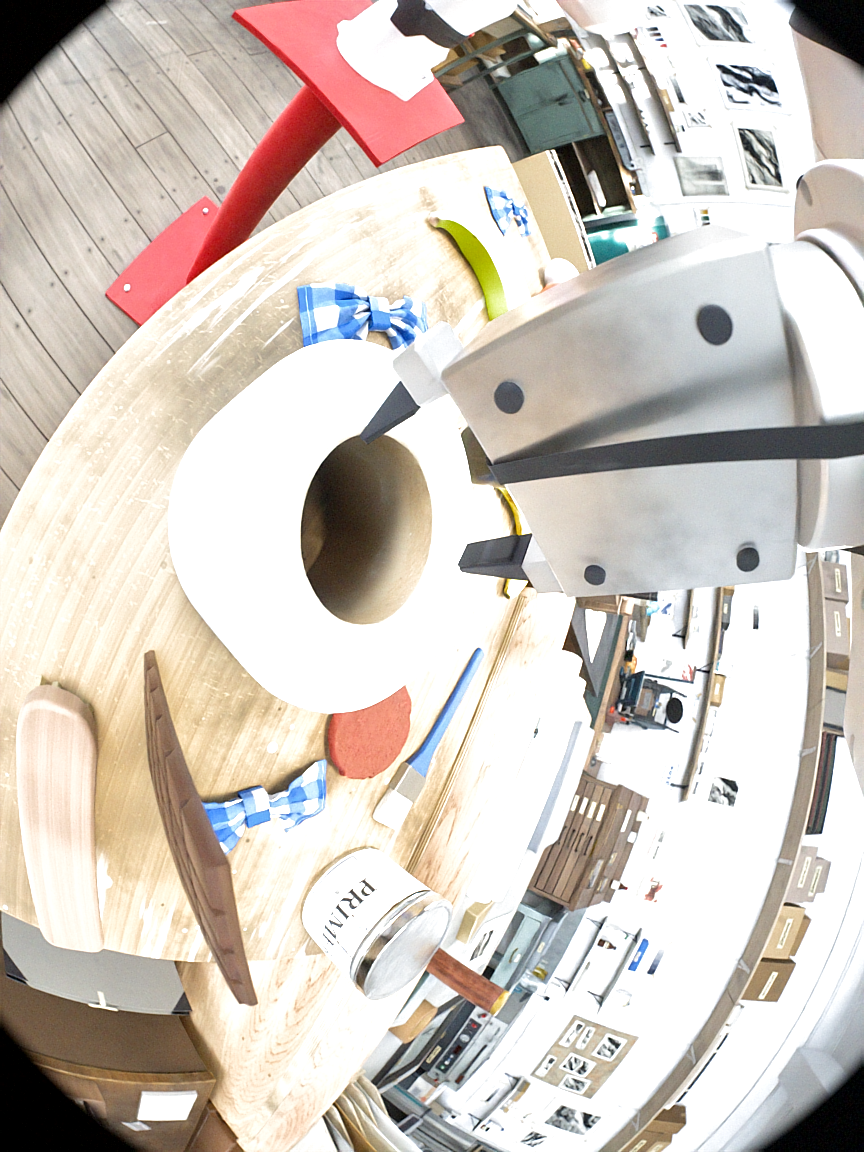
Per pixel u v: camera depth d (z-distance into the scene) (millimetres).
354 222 218
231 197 423
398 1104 585
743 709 2064
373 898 238
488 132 1657
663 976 1262
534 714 442
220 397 174
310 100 247
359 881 254
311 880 253
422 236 279
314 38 132
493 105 1651
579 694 605
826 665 1678
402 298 275
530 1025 1420
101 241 406
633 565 82
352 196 209
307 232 190
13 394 335
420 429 169
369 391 141
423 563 186
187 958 138
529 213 450
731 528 60
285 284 190
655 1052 823
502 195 361
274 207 811
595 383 56
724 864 1543
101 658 129
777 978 620
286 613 123
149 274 568
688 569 73
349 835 290
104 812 118
